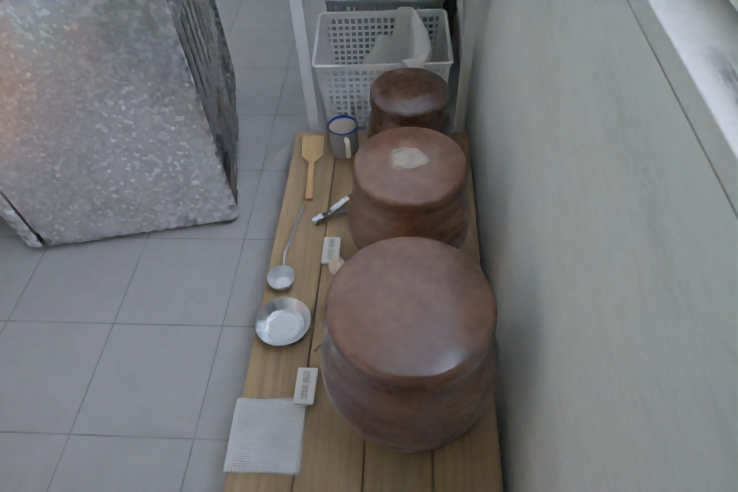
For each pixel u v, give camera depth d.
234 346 1.381
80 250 1.603
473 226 1.442
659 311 0.463
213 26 1.773
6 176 1.354
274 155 1.838
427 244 0.887
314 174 1.591
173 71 1.209
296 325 1.265
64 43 1.120
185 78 1.228
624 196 0.539
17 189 1.391
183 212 1.553
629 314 0.524
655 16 0.481
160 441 1.234
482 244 1.479
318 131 1.792
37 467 1.207
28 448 1.235
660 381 0.459
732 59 0.431
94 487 1.176
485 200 1.437
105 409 1.287
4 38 1.092
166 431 1.248
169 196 1.497
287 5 2.489
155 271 1.543
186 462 1.202
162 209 1.531
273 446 1.089
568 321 0.713
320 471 1.059
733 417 0.358
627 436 0.524
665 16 0.476
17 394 1.320
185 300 1.476
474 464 1.057
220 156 1.531
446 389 0.798
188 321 1.434
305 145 1.662
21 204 1.431
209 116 1.422
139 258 1.575
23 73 1.155
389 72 1.408
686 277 0.420
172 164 1.412
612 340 0.564
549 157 0.817
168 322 1.434
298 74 2.136
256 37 2.323
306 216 1.487
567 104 0.731
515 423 1.027
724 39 0.449
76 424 1.267
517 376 1.016
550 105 0.816
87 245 1.614
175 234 1.629
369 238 1.140
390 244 0.890
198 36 1.455
